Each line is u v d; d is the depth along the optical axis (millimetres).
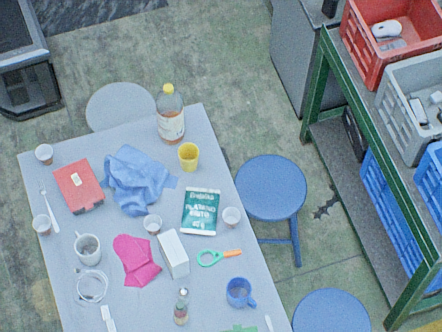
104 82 3951
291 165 3259
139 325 2639
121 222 2805
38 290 3454
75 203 2763
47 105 3797
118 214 2819
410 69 2835
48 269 2718
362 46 2964
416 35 3120
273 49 3903
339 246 3589
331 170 3556
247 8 4187
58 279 2703
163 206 2838
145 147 2945
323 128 3654
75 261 2734
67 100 3897
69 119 3849
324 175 3751
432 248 2692
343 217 3655
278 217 3151
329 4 3147
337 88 3715
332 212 3665
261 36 4107
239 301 2602
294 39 3541
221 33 4108
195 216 2784
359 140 3492
